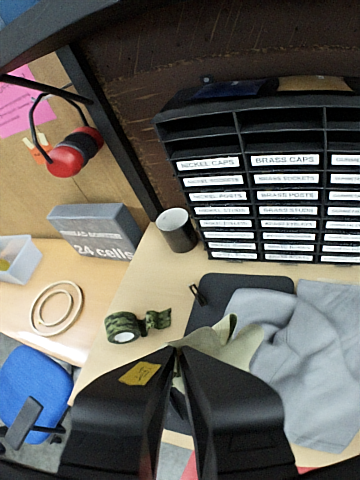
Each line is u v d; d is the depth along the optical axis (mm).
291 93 322
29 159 774
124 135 589
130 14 289
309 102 290
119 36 387
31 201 978
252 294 471
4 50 209
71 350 742
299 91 322
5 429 895
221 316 531
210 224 534
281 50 344
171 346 126
